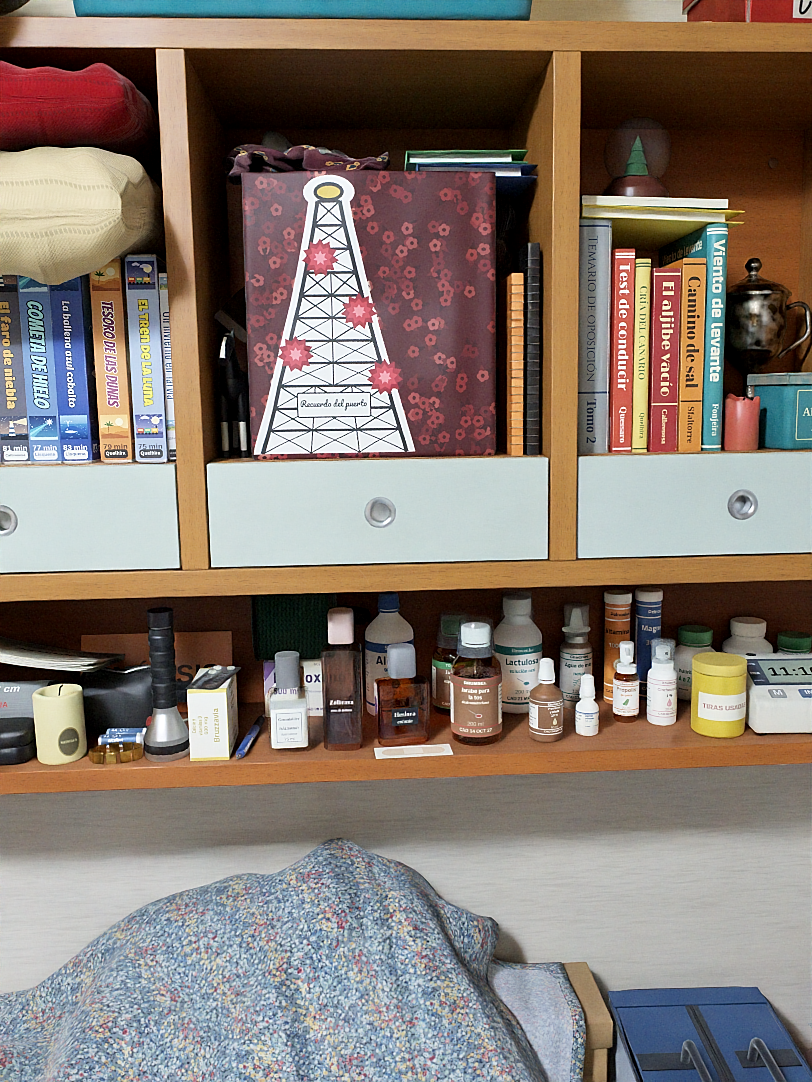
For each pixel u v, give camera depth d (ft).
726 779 4.261
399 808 4.187
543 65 3.057
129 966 3.648
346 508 3.098
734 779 4.264
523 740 3.513
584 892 4.298
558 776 4.210
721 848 4.308
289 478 3.073
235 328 3.363
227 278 3.721
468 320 3.136
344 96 3.341
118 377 3.098
